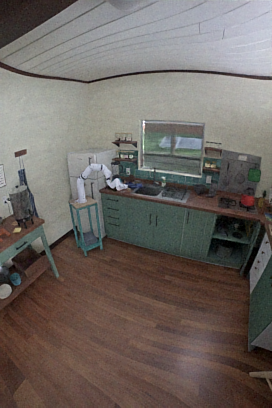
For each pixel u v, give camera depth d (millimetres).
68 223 3108
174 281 2263
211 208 2180
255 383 1051
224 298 1939
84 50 1296
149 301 1977
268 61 1322
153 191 2874
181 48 1312
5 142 1649
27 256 2137
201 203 2311
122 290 2125
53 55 1294
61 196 2839
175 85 2219
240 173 2328
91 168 2227
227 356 1227
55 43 1111
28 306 1686
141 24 950
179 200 2400
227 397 989
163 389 1027
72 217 2606
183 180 2776
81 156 2542
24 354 1182
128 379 1091
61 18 891
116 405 950
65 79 2165
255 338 1138
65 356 1221
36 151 2177
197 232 2370
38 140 2156
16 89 1528
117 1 710
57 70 1728
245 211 2094
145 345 1440
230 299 1910
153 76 2267
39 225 1823
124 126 2795
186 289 2130
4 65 1353
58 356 1208
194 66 1838
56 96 2173
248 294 1929
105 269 2453
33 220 1858
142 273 2403
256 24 940
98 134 3037
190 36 1073
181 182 2802
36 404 961
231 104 2031
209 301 1927
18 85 1532
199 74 2007
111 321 1704
